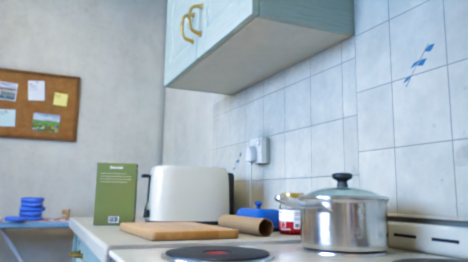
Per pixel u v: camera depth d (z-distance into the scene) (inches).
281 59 53.76
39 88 103.81
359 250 30.61
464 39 33.05
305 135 51.97
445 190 33.48
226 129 74.58
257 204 50.13
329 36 45.78
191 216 52.30
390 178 38.82
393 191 38.37
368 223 30.99
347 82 45.52
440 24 35.21
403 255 31.72
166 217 51.35
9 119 100.18
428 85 35.81
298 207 27.77
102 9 113.26
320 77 50.12
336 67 47.48
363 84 43.19
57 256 100.55
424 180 35.38
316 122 50.10
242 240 37.60
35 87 103.47
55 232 101.10
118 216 52.35
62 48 107.71
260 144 59.49
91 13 111.93
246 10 41.61
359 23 44.54
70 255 58.56
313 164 49.95
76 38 109.46
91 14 111.89
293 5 42.41
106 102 110.22
